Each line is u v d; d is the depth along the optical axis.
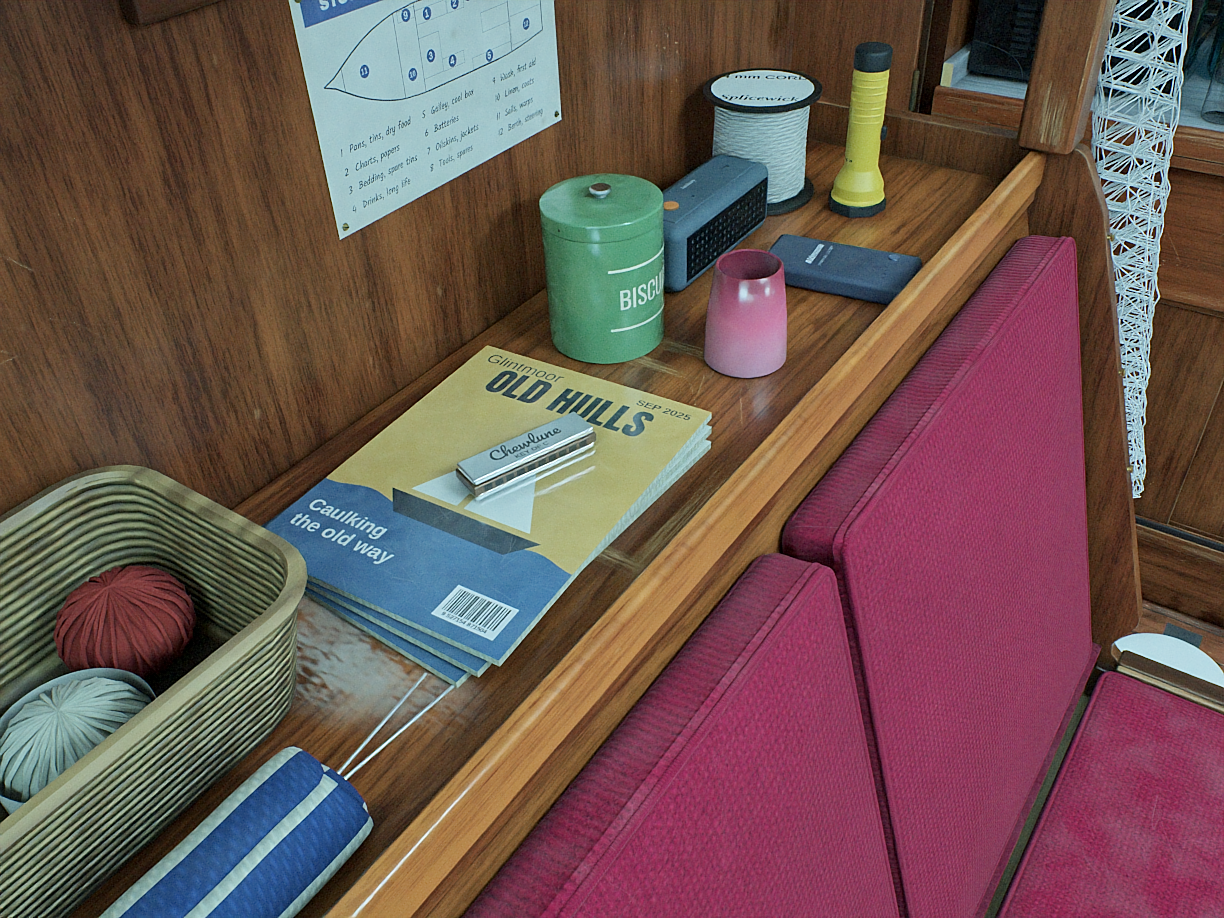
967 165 1.156
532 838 0.590
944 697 0.924
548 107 0.920
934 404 0.877
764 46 1.207
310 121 0.715
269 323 0.743
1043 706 1.180
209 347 0.708
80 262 0.613
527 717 0.554
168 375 0.688
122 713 0.545
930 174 1.158
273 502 0.771
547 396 0.830
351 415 0.844
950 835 0.988
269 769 0.527
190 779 0.554
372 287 0.816
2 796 0.550
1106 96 1.685
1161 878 1.136
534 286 0.991
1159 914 1.104
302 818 0.509
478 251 0.907
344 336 0.808
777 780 0.694
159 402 0.689
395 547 0.701
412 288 0.854
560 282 0.860
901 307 0.861
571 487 0.742
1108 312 1.154
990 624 0.984
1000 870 1.156
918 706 0.887
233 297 0.711
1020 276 1.039
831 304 0.953
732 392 0.853
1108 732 1.298
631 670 0.649
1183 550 1.947
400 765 0.587
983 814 1.047
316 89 0.710
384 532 0.713
